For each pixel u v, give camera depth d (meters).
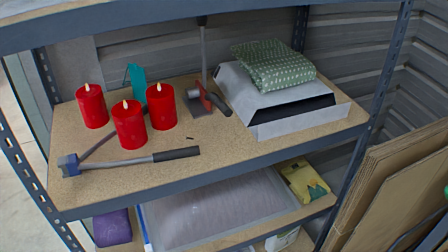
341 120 0.826
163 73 1.002
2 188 1.688
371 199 0.646
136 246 0.942
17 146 0.449
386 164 0.560
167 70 1.001
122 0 0.391
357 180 0.602
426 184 0.678
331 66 1.294
